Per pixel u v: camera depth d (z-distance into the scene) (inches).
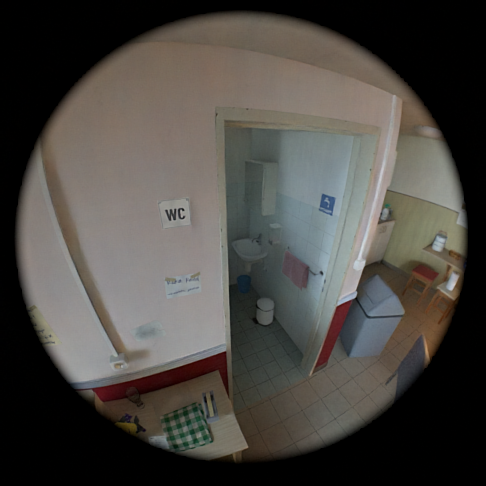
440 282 98.70
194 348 37.31
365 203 39.68
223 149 24.26
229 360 43.04
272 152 72.95
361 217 40.98
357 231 42.37
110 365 29.08
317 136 51.56
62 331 25.12
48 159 17.33
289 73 23.57
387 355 72.40
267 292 97.66
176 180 23.85
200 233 28.00
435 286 101.82
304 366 69.76
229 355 42.21
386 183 40.62
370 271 126.97
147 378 35.88
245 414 56.65
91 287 24.67
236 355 76.20
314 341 62.43
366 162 36.96
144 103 19.19
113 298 26.59
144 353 32.92
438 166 90.61
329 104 27.62
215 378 40.29
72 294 23.91
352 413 54.11
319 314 57.60
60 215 19.99
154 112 19.94
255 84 22.68
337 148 46.48
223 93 21.81
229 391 49.49
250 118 23.94
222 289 33.91
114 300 26.77
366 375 65.96
